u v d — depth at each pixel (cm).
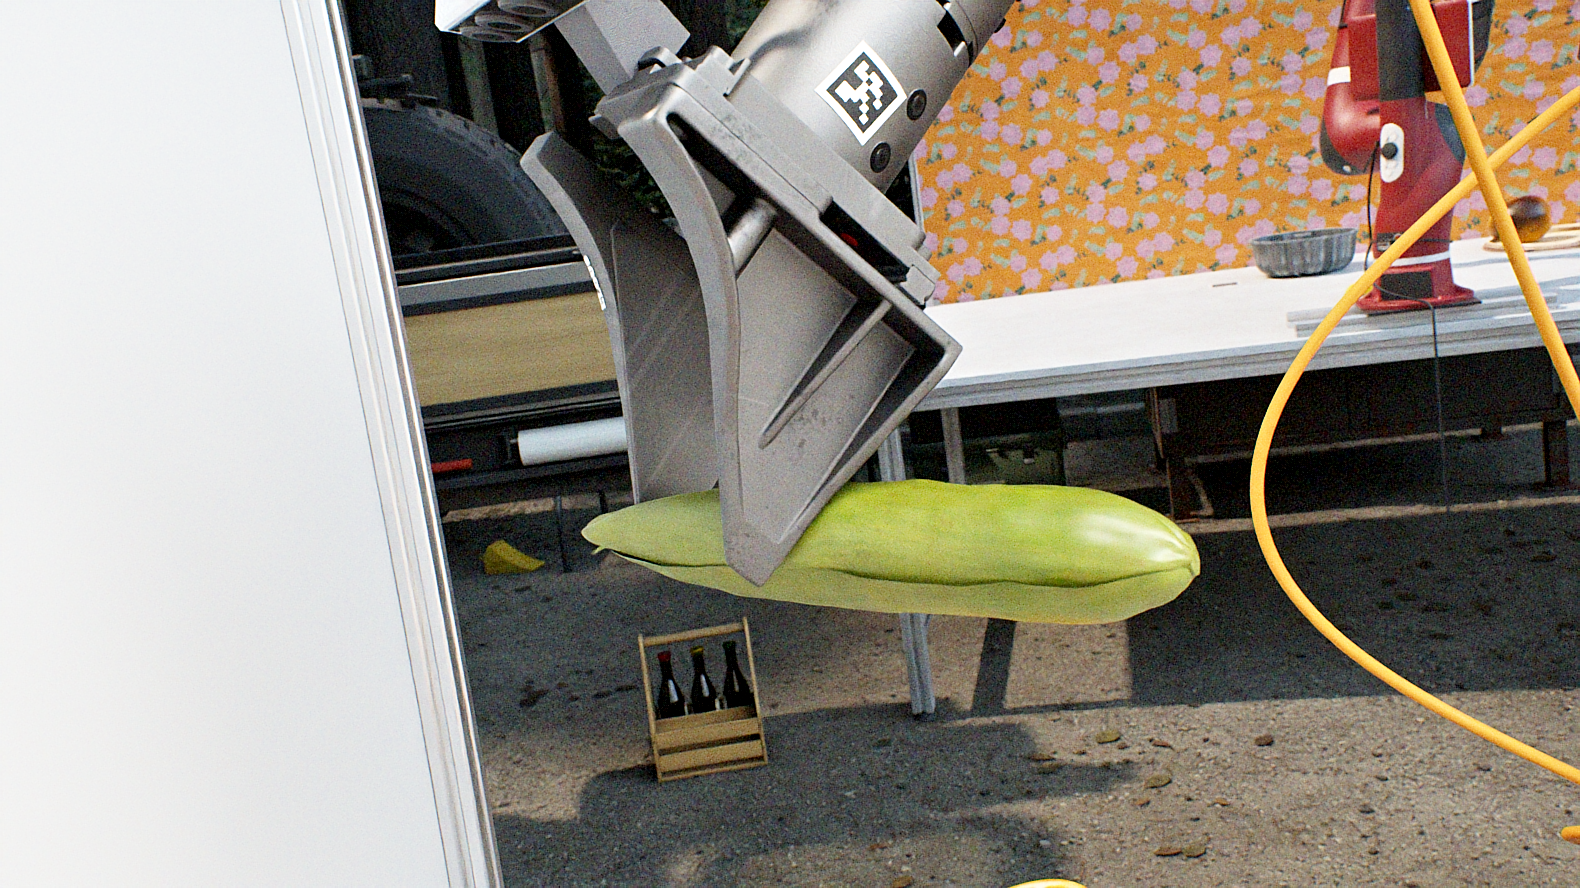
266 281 66.5
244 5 67.7
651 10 41.1
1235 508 483.4
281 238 68.3
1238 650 366.3
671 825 315.2
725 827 310.6
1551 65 418.3
